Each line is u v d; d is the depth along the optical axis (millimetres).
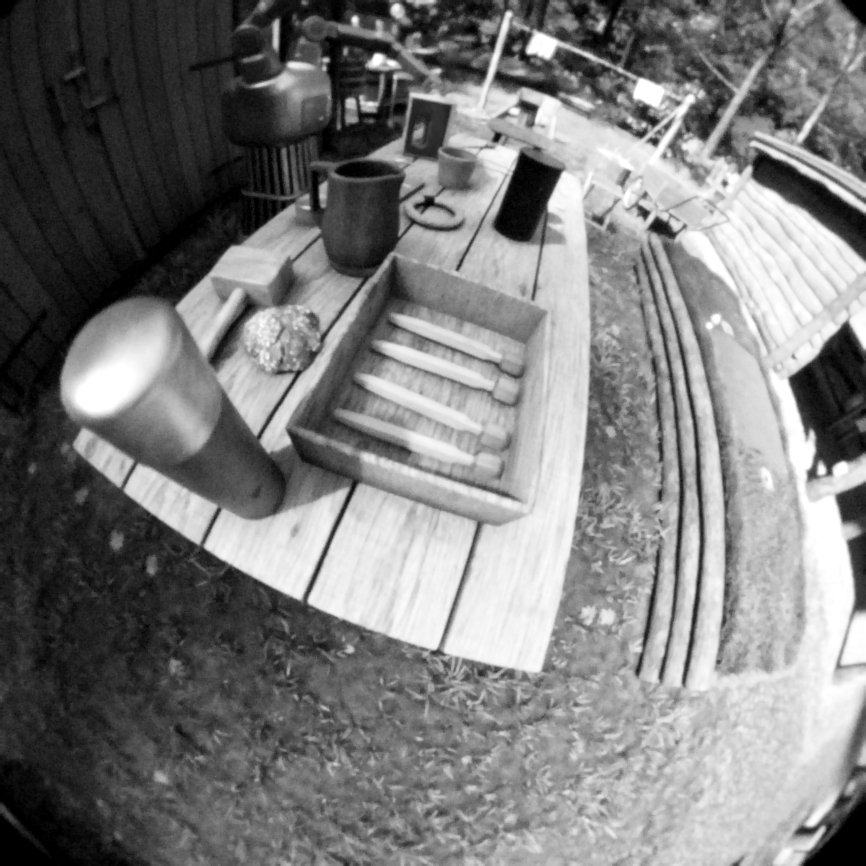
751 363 1461
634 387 1576
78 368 97
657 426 1485
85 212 788
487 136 3250
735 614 666
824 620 1062
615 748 722
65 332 947
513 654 301
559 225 766
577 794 630
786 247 2093
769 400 1344
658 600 986
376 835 504
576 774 680
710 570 828
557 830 537
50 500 760
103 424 99
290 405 390
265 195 1064
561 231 749
